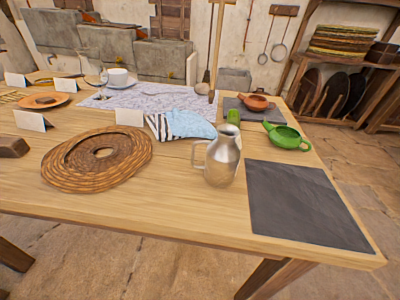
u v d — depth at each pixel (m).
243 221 0.303
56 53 2.029
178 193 0.340
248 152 0.457
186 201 0.327
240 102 0.686
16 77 0.673
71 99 0.633
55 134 0.462
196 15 2.088
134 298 0.796
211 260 0.937
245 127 0.559
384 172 1.613
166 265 0.904
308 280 0.899
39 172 0.357
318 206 0.337
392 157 1.811
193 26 2.160
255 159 0.435
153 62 1.948
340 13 1.918
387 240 1.099
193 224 0.293
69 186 0.323
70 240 0.969
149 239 1.001
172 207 0.315
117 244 0.968
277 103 0.737
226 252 0.974
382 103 2.032
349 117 2.301
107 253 0.930
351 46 1.655
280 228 0.296
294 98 2.410
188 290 0.830
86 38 1.884
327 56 1.748
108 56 1.971
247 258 0.957
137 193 0.333
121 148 0.426
